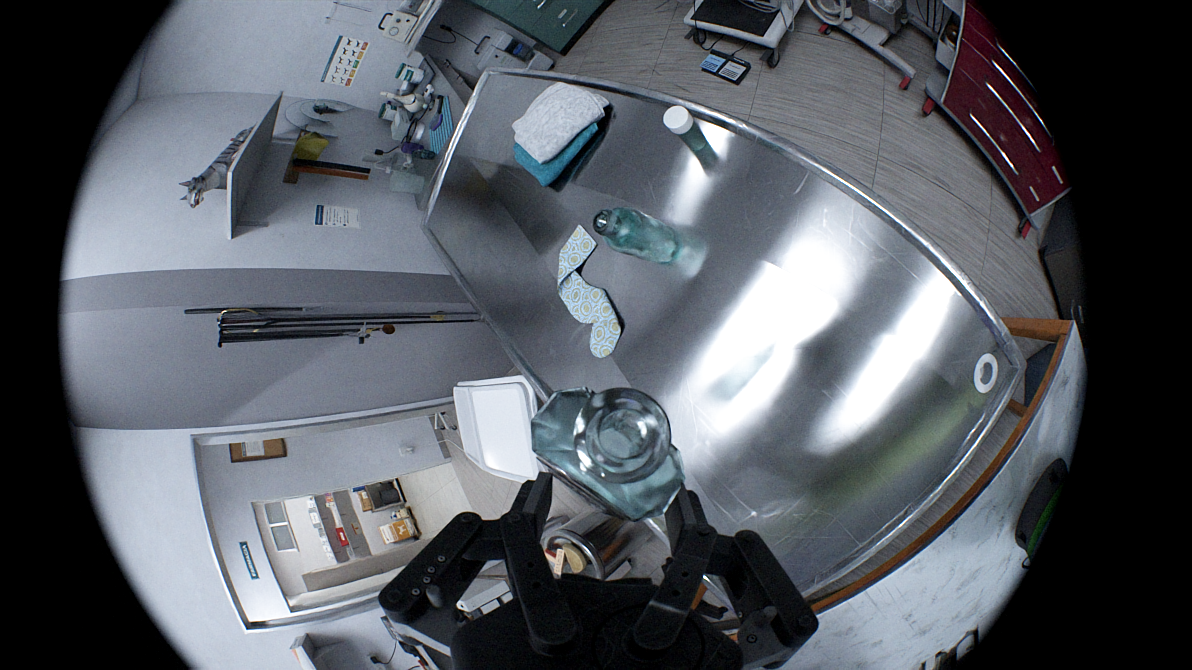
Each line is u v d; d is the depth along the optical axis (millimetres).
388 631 802
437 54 1620
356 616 779
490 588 1000
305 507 3277
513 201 739
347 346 1035
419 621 61
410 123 1574
